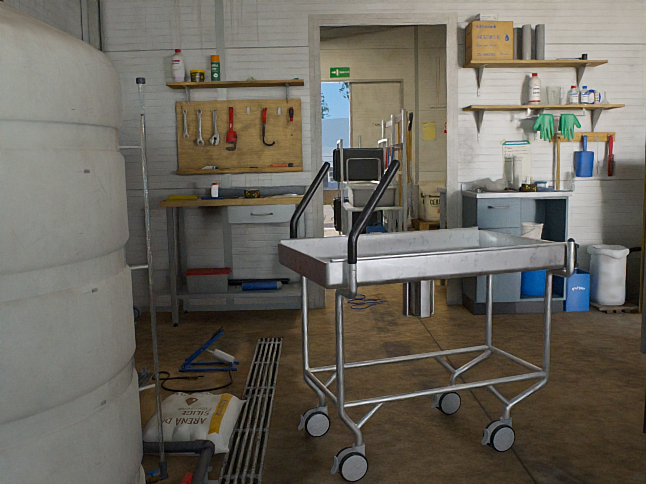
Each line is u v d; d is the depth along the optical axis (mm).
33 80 1233
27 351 1254
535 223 4518
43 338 1282
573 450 2315
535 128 4392
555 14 4513
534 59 4551
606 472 2139
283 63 4520
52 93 1274
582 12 4515
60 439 1327
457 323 4209
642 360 3325
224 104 4518
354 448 2141
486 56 4332
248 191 4189
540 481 2097
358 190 6553
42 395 1285
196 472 1996
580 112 4607
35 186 1250
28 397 1261
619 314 4330
